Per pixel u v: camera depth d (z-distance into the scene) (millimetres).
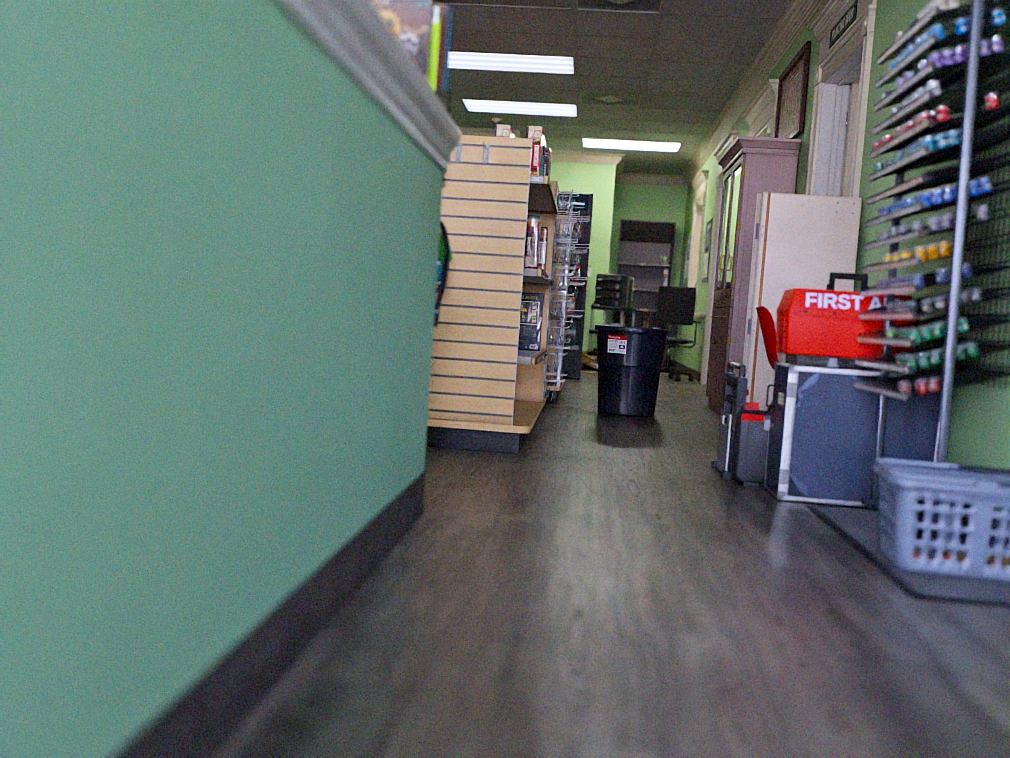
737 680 1690
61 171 831
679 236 14339
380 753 1321
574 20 7142
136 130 959
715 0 6501
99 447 932
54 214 825
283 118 1395
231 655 1333
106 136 902
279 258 1424
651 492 3522
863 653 1881
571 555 2501
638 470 4028
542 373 5481
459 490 3301
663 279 14080
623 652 1793
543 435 4997
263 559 1454
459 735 1394
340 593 1942
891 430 3464
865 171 4759
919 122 2859
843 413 3476
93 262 895
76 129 850
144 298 1003
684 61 8043
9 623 804
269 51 1317
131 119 947
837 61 5440
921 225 2863
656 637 1892
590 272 12864
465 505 3053
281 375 1474
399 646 1743
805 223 4703
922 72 2859
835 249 4698
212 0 1118
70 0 825
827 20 5638
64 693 901
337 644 1732
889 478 2553
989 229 3206
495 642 1799
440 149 2669
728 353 6481
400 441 2491
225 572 1298
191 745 1212
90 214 884
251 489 1377
